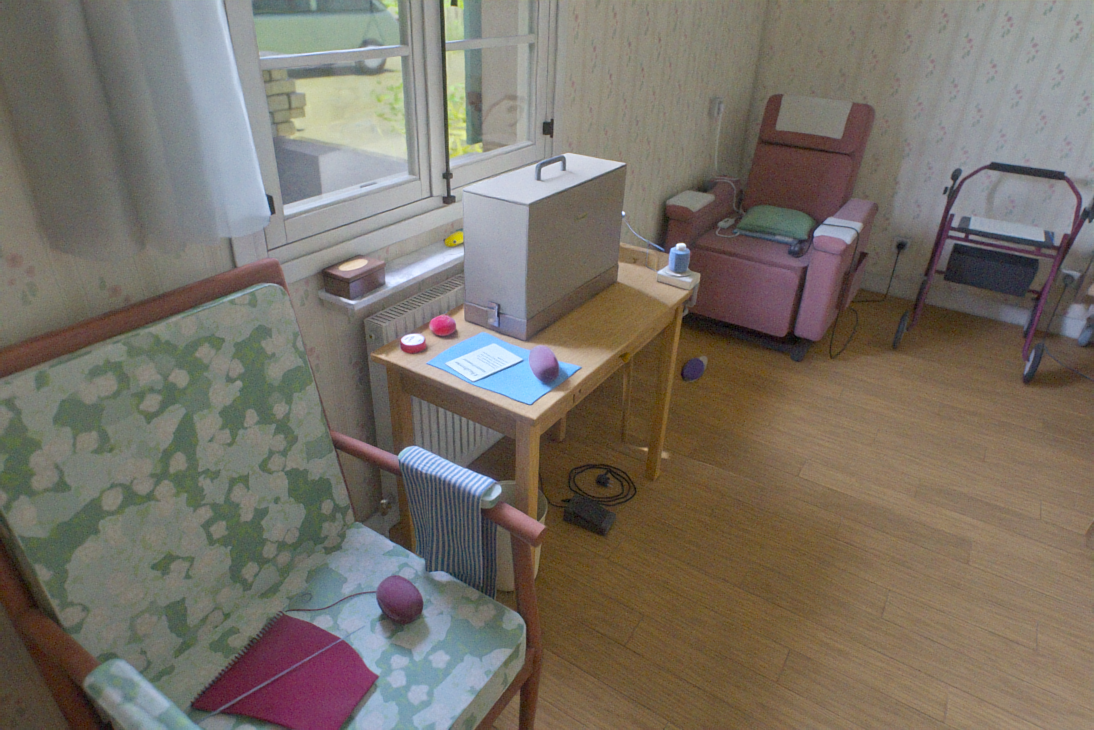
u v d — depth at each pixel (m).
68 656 1.010
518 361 1.614
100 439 1.103
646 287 2.033
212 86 1.158
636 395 2.897
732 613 1.920
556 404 1.484
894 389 3.004
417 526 1.450
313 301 1.644
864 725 1.643
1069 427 2.786
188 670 1.229
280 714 1.152
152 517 1.186
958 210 3.564
